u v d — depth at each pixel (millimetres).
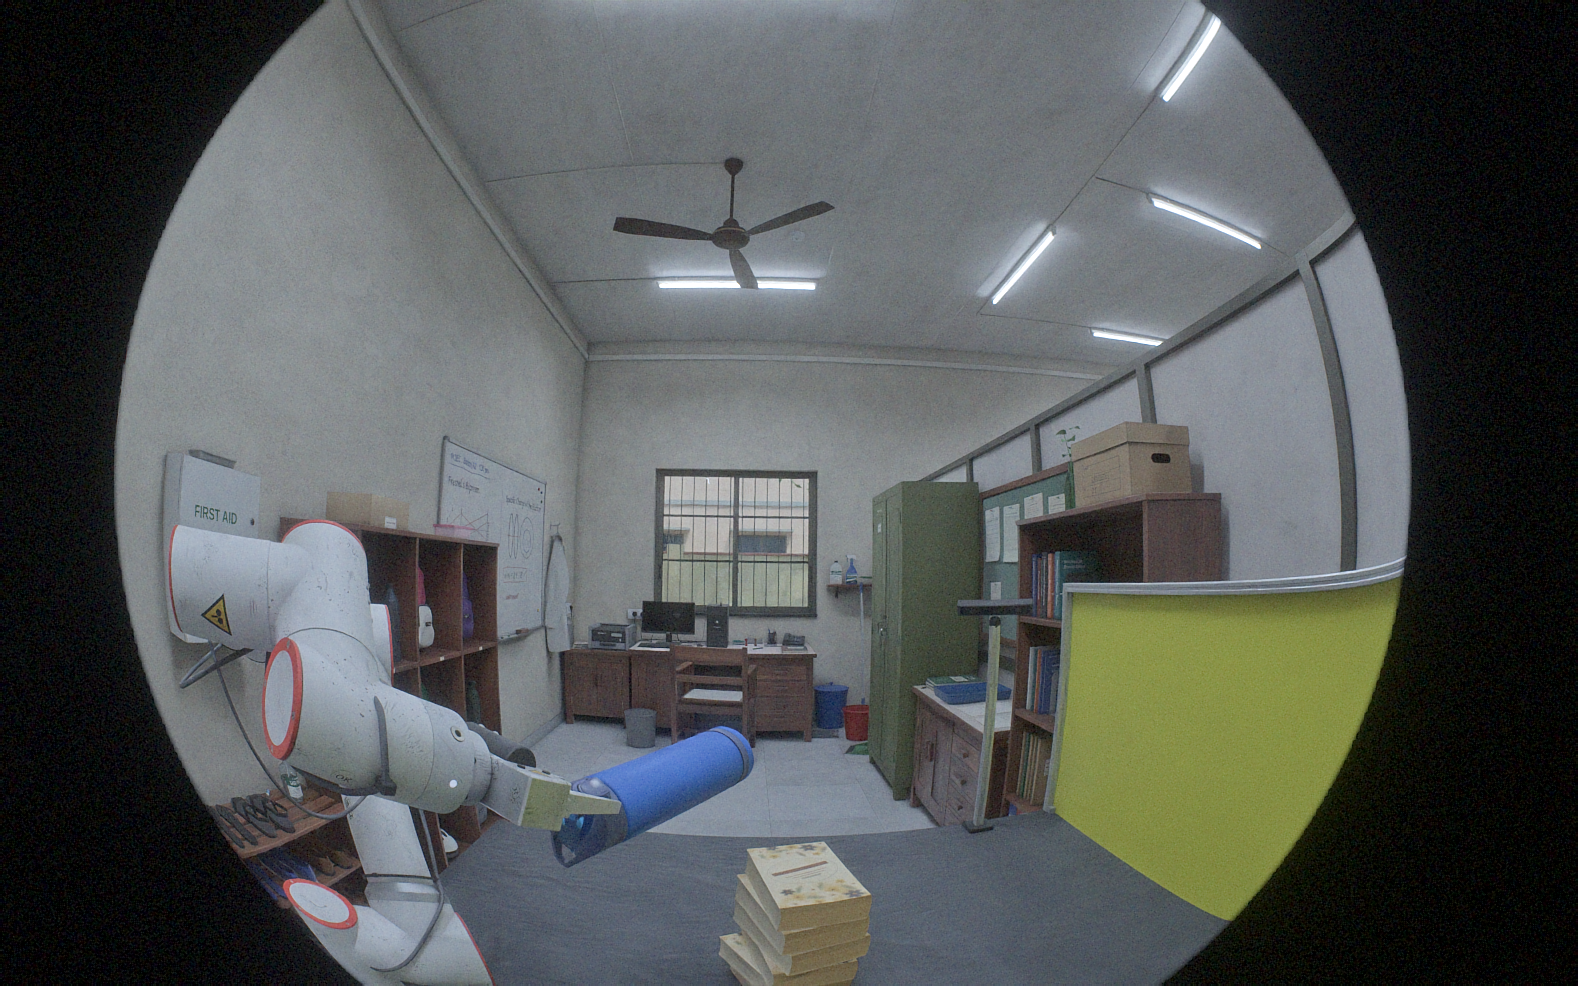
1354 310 711
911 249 4055
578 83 2357
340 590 321
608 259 4255
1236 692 671
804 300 5012
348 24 1187
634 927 796
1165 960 383
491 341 3587
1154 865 737
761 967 593
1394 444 574
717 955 725
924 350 6026
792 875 642
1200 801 678
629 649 4825
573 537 5654
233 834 644
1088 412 2340
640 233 2937
